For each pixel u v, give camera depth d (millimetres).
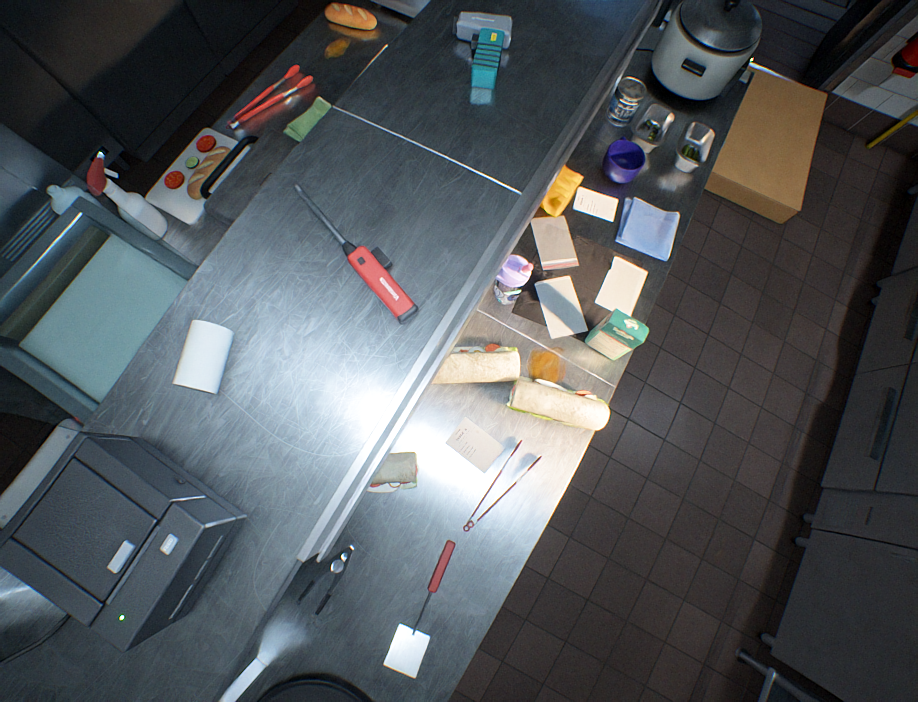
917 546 1340
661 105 1219
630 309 1121
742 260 2175
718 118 1296
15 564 378
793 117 2266
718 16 1110
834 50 2300
